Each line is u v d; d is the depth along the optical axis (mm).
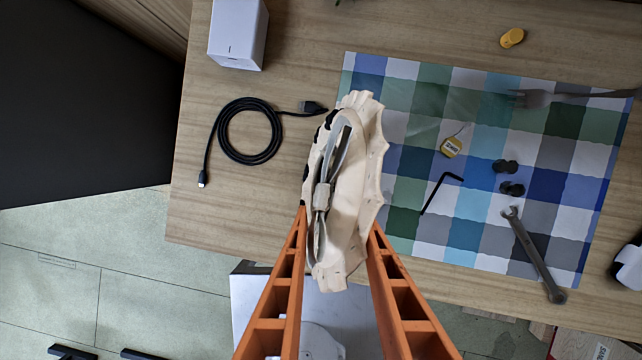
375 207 97
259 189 312
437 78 280
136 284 1356
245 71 301
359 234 105
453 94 280
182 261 1317
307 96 297
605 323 285
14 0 403
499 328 1186
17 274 1427
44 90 468
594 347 907
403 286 78
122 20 544
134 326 1380
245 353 62
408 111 286
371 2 281
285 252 93
